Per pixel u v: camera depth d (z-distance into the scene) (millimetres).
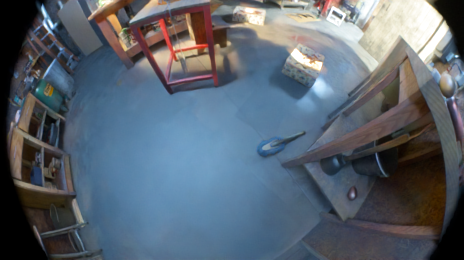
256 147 871
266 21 1565
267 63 1176
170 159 809
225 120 932
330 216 588
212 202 727
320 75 1178
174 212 680
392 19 746
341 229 466
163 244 578
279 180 795
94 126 846
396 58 300
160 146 836
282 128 931
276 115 967
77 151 726
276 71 1141
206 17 493
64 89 888
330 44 1495
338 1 2411
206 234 643
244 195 753
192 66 1122
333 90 1115
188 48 1041
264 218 700
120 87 1022
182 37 1325
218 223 677
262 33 1402
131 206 652
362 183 533
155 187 729
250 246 622
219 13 1627
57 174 474
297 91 1067
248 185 777
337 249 357
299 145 888
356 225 367
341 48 1505
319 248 450
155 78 1062
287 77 1122
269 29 1461
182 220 665
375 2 1337
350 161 583
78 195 563
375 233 248
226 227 670
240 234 655
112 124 870
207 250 597
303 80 1046
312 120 970
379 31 1164
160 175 763
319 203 734
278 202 741
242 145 872
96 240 435
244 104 988
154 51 1225
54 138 549
